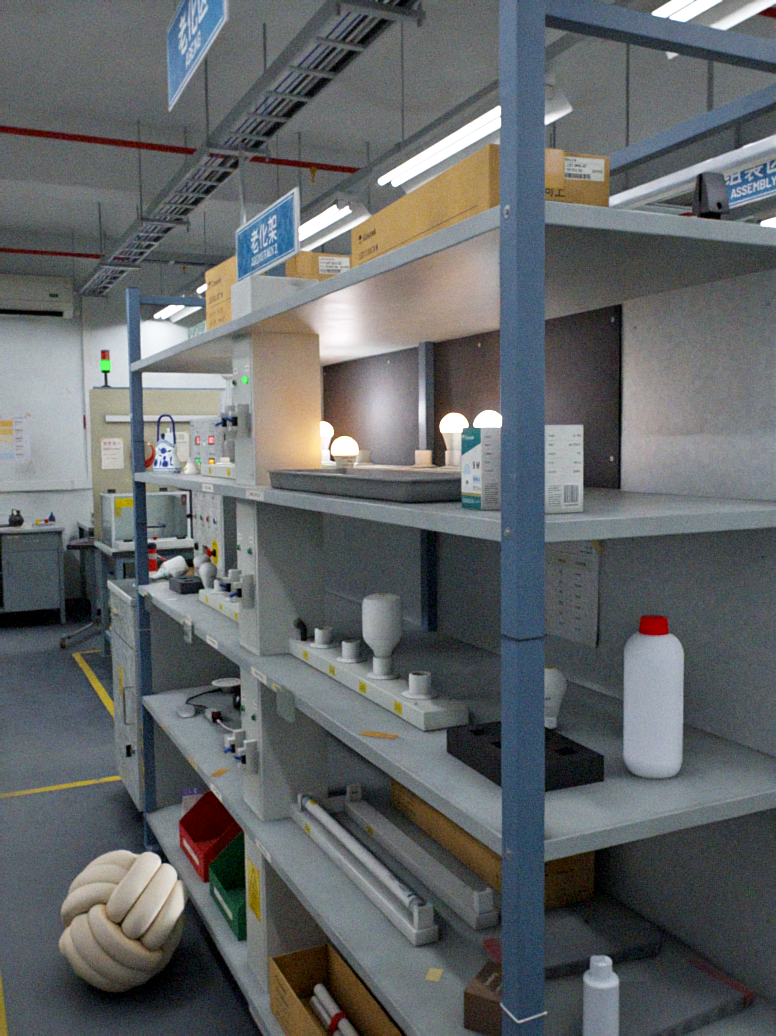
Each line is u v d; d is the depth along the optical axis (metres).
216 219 7.655
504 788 1.189
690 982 1.541
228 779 2.561
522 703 1.155
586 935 1.690
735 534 1.549
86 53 4.380
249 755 2.274
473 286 1.579
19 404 8.111
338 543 3.106
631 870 1.828
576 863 1.848
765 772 1.421
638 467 1.757
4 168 5.067
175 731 2.995
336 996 2.256
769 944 1.523
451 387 2.371
